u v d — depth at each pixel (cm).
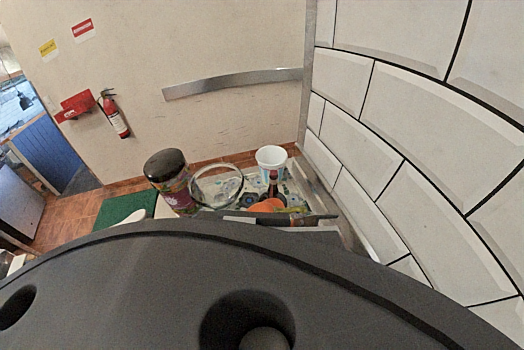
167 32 88.0
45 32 44.3
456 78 8.4
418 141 14.3
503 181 6.0
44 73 60.7
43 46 49.0
